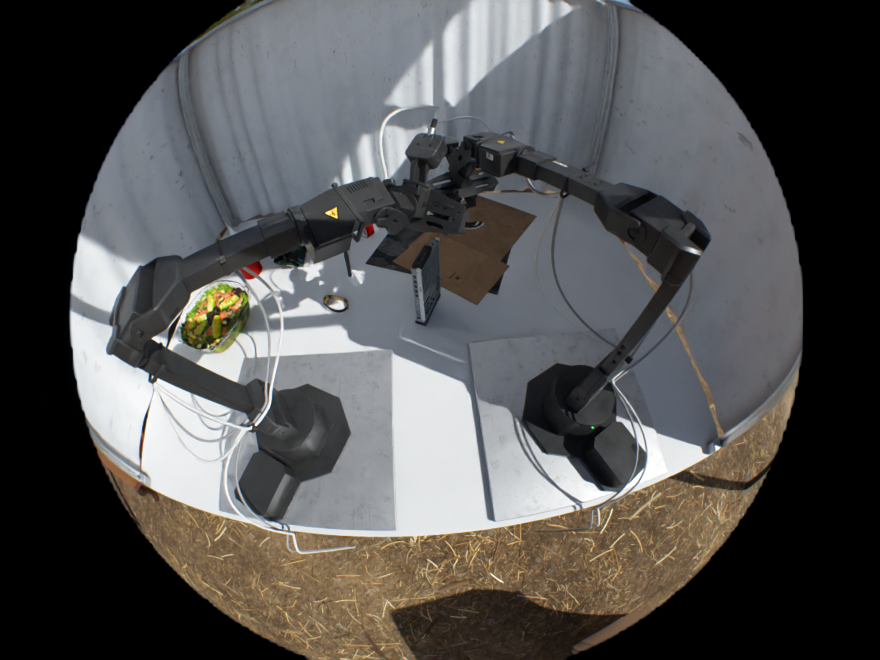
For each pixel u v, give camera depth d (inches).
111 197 16.15
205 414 12.54
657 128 25.61
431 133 15.57
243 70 25.42
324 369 26.14
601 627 23.43
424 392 25.26
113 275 18.96
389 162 39.89
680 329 61.22
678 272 10.10
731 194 17.05
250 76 26.69
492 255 35.46
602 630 22.14
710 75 10.84
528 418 22.60
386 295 32.10
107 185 14.47
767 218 12.90
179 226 31.18
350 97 32.14
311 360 26.73
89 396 12.52
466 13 24.21
